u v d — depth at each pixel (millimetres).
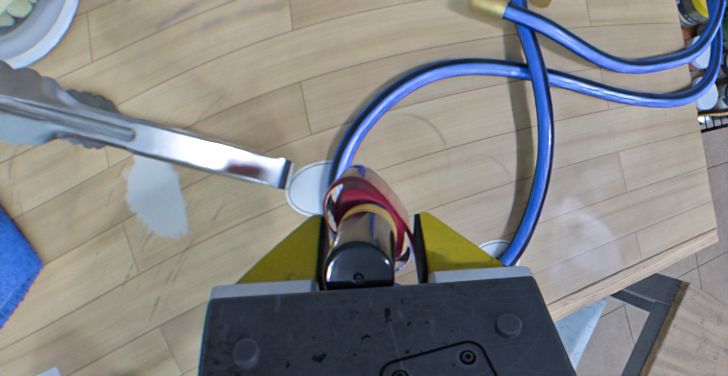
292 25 195
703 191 458
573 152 355
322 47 214
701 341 540
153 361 149
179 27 134
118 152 119
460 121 290
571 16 330
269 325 61
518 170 326
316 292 72
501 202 322
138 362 139
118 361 126
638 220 409
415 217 129
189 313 172
